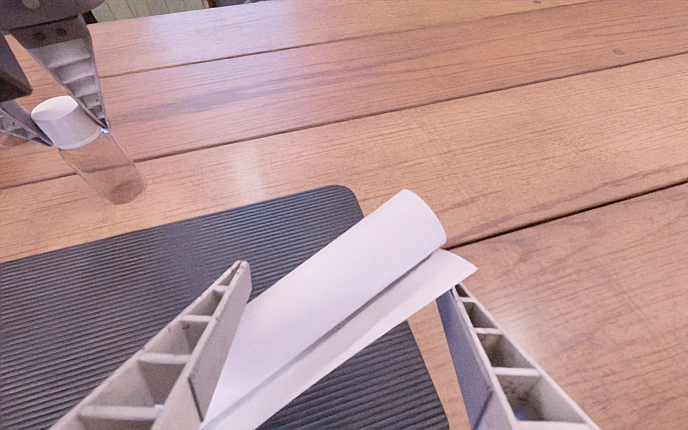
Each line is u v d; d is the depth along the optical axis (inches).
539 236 10.25
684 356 8.05
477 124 13.67
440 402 7.42
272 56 17.45
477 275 9.46
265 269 9.55
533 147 12.75
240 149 12.92
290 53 17.62
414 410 7.33
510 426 2.99
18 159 12.77
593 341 8.29
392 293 5.50
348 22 19.83
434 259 5.54
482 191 11.40
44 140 9.15
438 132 13.38
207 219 10.70
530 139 13.04
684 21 19.31
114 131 13.75
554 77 15.85
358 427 7.15
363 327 5.19
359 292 4.95
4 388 7.72
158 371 3.47
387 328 4.59
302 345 4.94
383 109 14.42
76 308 8.90
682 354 8.08
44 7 5.81
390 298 5.41
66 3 5.94
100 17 64.32
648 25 19.06
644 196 11.19
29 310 8.89
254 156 12.66
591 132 13.25
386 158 12.49
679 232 10.26
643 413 7.33
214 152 12.83
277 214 10.78
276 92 15.36
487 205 11.01
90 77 7.94
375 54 17.42
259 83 15.85
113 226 10.70
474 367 3.74
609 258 9.74
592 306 8.85
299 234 10.28
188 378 3.25
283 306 4.81
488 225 10.51
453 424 7.25
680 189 11.35
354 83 15.73
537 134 13.22
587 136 13.10
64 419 2.78
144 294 9.12
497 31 18.86
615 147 12.68
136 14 65.63
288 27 19.53
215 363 3.88
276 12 20.88
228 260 9.75
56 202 11.37
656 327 8.48
